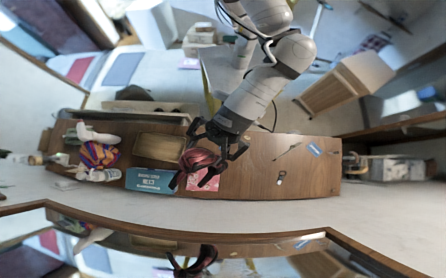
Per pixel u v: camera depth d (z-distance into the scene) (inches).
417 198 14.71
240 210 18.09
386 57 47.56
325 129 64.93
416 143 37.30
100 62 67.11
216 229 12.07
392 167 27.38
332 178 23.78
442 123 19.33
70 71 64.97
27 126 32.31
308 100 59.01
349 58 34.90
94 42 59.95
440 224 5.40
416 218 8.56
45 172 20.09
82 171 19.52
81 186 18.31
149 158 22.90
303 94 58.91
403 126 23.78
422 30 24.00
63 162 20.90
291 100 66.35
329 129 65.09
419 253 3.57
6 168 13.81
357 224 11.10
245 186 22.79
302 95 60.14
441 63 26.57
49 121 41.86
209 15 51.35
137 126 23.98
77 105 55.74
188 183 21.92
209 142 24.09
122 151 22.84
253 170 23.45
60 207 9.00
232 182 22.83
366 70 34.42
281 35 7.57
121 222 9.76
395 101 74.73
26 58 24.80
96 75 65.14
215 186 22.04
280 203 21.58
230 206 19.69
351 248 6.74
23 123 30.57
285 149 24.53
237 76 29.03
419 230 6.23
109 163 21.53
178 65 65.06
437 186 18.49
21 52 21.97
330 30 50.26
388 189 25.21
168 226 11.66
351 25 43.40
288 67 8.08
